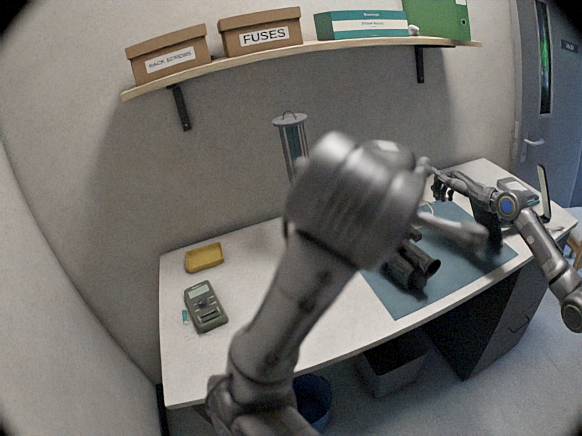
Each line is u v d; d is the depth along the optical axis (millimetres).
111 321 1230
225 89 909
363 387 1470
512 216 634
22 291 707
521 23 854
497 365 1350
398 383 1354
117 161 913
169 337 797
